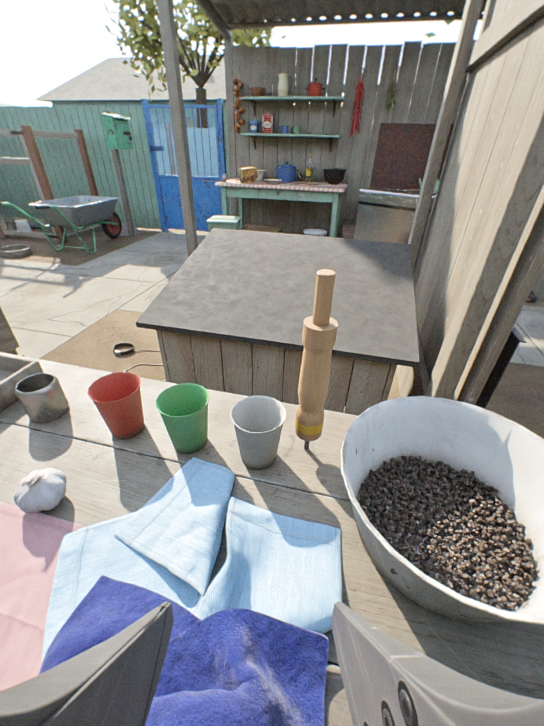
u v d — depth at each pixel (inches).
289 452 17.65
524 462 14.14
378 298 44.23
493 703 2.08
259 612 10.53
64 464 16.58
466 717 2.02
